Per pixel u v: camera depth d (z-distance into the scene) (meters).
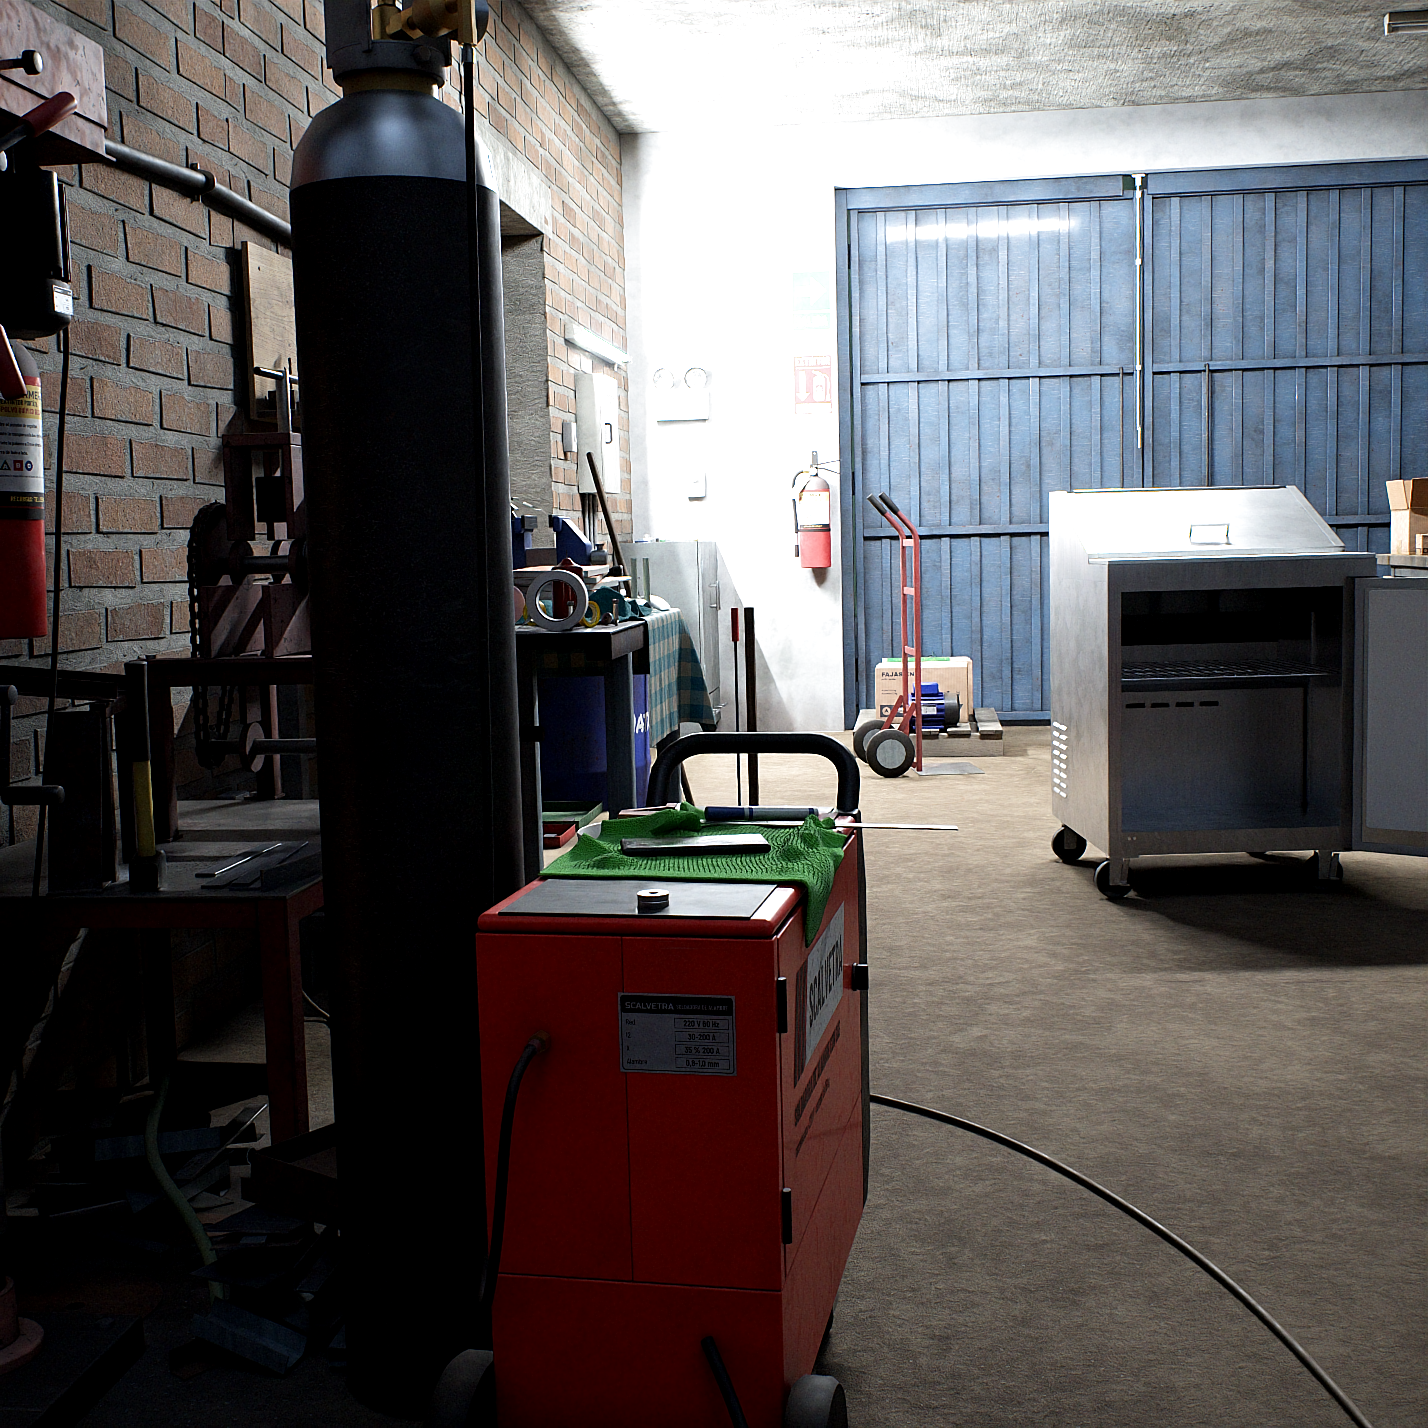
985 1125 2.898
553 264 7.044
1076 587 4.858
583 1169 1.634
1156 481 8.656
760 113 8.303
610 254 8.316
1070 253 8.594
